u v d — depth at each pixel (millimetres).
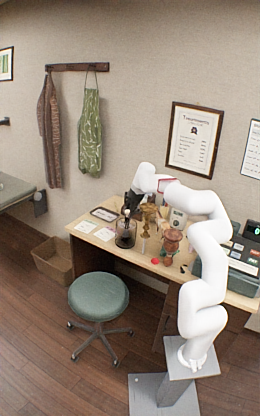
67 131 1892
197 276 1164
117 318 1850
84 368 1467
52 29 1567
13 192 2125
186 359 909
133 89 1469
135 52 1354
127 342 1669
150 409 1212
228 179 1381
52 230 2516
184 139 1420
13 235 2656
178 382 1000
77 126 1746
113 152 1742
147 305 1973
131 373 1455
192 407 1206
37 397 1232
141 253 1321
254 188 1313
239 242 1208
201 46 1142
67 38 1542
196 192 847
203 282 773
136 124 1560
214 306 812
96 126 1636
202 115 1303
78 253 1658
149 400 1270
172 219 1507
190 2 1033
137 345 1650
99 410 1206
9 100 2126
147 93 1433
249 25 935
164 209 1582
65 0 1395
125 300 1365
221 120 1254
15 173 2498
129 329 1667
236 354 1550
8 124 2254
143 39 1290
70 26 1485
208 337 809
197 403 1229
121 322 1819
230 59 1094
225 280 765
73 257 1622
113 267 2198
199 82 1243
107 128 1689
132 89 1473
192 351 868
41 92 1756
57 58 1660
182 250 1357
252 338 1660
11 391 1230
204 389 1328
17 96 2046
